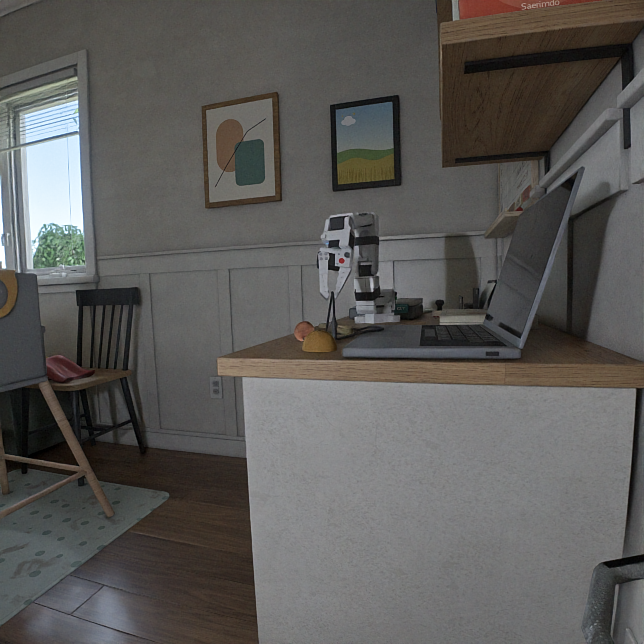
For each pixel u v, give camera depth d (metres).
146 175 2.091
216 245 2.014
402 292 1.784
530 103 0.625
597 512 0.468
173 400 2.172
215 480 1.821
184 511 1.557
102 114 2.137
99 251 2.221
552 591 0.491
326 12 1.757
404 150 1.725
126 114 2.094
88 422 2.226
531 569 0.496
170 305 2.121
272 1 1.820
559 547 0.484
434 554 0.529
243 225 1.964
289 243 1.881
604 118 0.495
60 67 2.172
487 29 0.451
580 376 0.459
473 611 0.521
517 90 0.581
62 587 1.123
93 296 2.196
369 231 0.942
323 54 1.780
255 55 1.868
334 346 0.616
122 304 2.131
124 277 2.187
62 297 2.327
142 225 2.126
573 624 0.487
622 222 0.512
